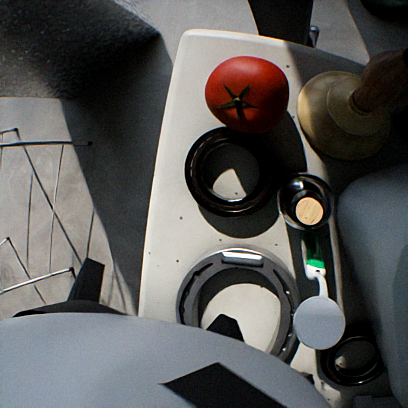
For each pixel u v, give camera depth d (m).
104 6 0.395
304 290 0.275
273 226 0.251
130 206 1.051
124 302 1.310
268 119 0.167
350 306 0.268
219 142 0.211
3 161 1.066
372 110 0.120
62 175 1.044
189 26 0.618
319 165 0.210
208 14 0.577
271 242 0.259
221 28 0.604
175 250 0.291
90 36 0.510
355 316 0.272
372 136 0.159
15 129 0.944
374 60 0.067
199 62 0.184
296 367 0.326
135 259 1.173
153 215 0.278
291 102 0.186
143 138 0.893
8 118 0.932
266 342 0.319
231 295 0.301
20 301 1.544
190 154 0.222
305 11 0.274
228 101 0.162
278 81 0.144
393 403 0.292
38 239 1.258
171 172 0.248
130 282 1.241
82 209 1.110
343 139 0.170
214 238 0.273
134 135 0.893
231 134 0.205
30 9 0.270
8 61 0.415
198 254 0.286
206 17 0.586
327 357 0.292
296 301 0.268
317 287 0.269
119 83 0.787
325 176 0.213
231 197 0.247
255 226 0.256
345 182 0.210
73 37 0.475
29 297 1.497
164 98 0.795
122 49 0.664
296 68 0.167
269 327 0.308
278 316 0.298
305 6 0.256
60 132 0.937
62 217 1.156
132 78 0.769
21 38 0.357
